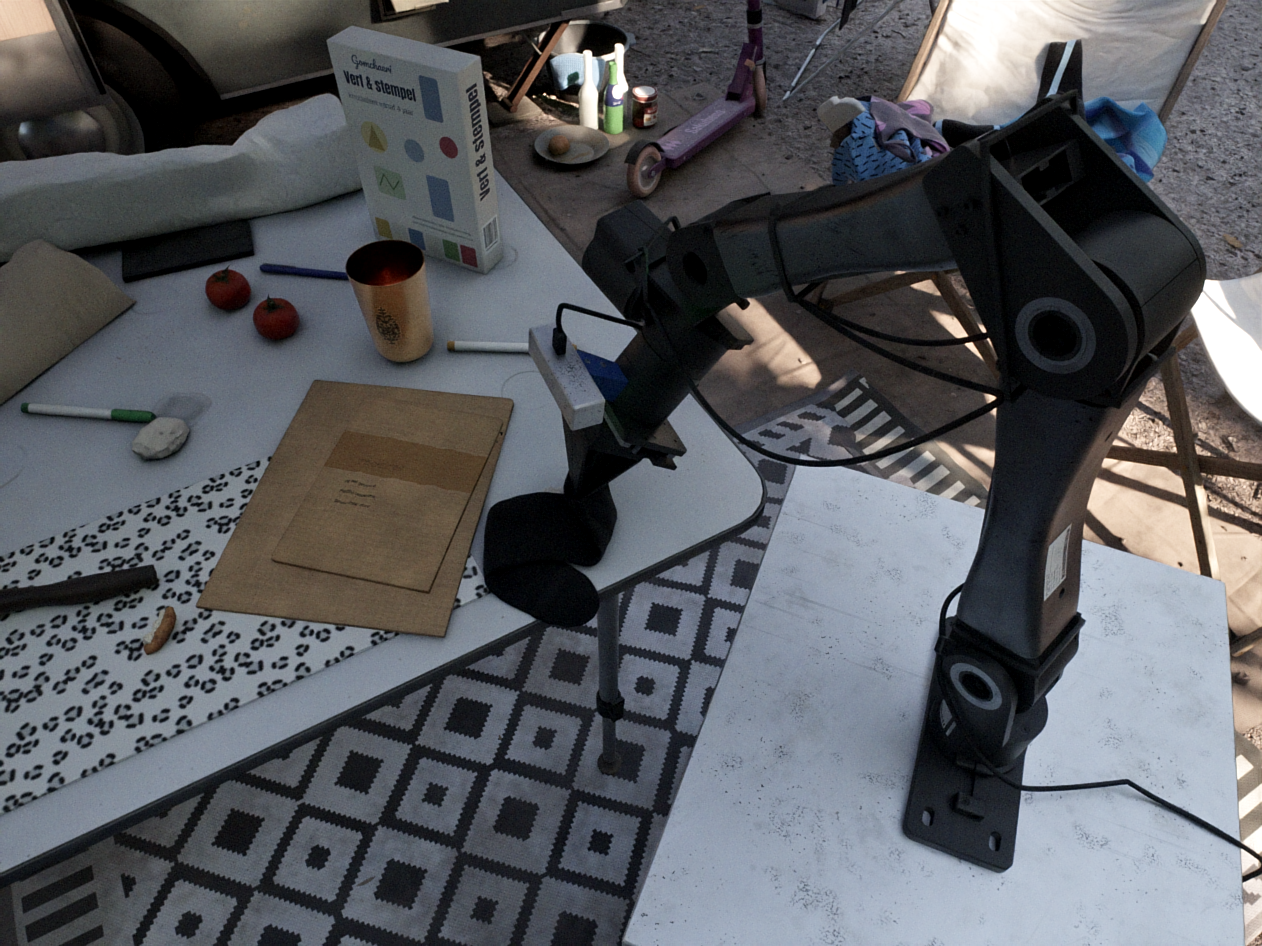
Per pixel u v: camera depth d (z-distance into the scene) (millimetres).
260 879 1194
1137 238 361
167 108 2018
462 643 691
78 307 903
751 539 1599
